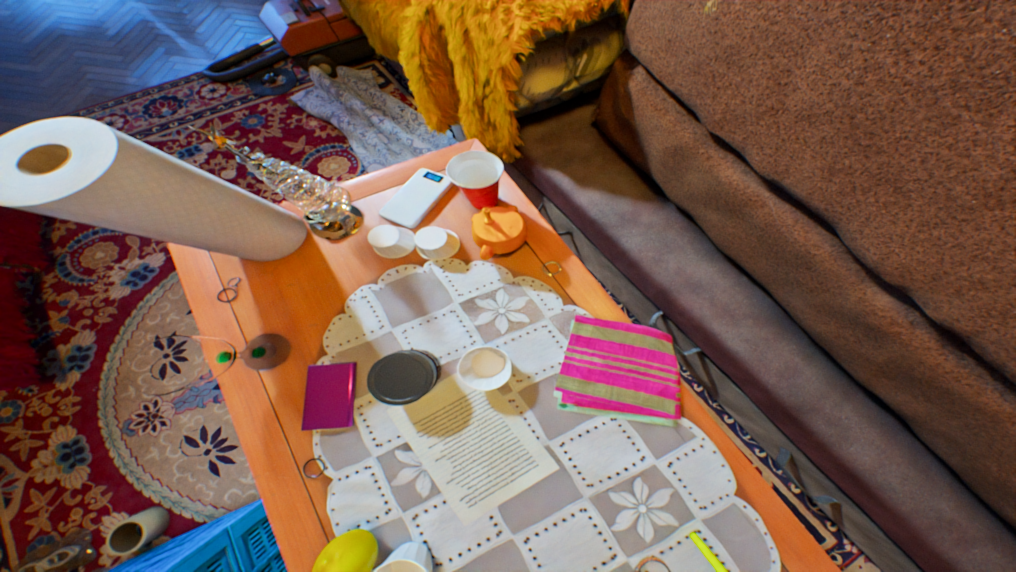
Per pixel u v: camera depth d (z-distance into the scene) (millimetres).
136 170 261
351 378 391
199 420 828
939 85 242
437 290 442
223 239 361
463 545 341
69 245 1001
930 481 467
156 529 726
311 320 428
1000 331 288
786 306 507
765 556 339
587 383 388
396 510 351
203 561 576
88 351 889
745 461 369
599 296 438
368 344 417
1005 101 222
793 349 532
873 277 362
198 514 758
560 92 596
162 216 294
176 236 325
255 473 366
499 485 359
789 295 483
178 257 459
